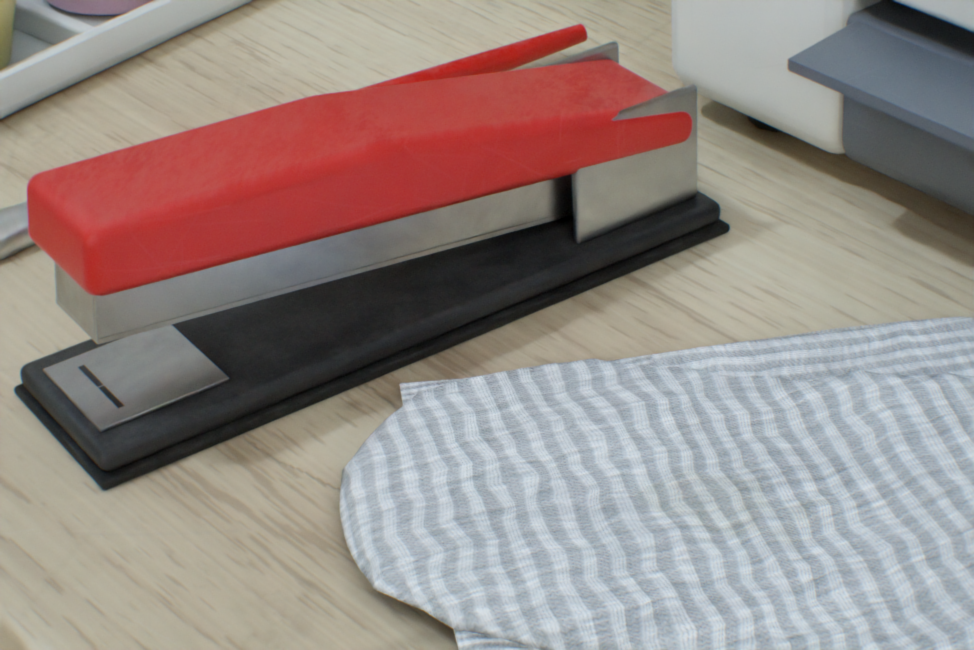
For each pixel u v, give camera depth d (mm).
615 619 334
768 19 448
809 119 450
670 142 428
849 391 377
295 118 397
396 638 342
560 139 411
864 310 415
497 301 414
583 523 351
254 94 504
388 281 419
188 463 384
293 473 380
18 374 410
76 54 507
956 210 445
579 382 386
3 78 493
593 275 426
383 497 363
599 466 364
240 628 346
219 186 374
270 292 394
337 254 399
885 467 358
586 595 337
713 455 366
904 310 414
